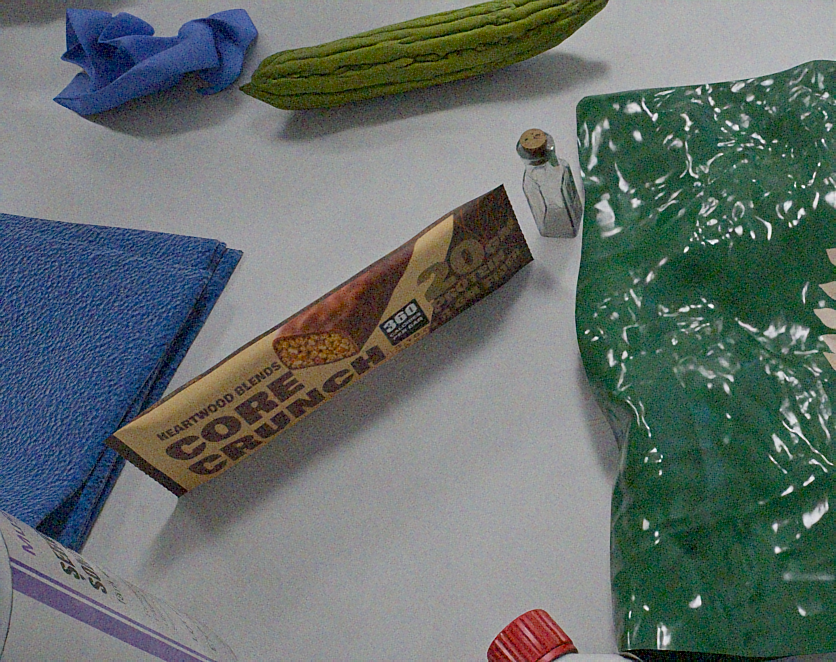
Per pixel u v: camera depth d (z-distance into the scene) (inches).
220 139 22.31
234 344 19.75
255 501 18.15
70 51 23.27
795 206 20.20
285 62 21.59
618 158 21.51
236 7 24.36
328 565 17.56
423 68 22.05
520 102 22.69
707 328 19.12
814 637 16.30
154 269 20.02
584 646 16.86
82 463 17.92
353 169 21.83
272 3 24.40
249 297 20.28
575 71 23.12
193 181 21.75
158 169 21.93
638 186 21.34
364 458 18.55
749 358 18.75
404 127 22.39
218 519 17.98
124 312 19.51
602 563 17.55
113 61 23.12
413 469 18.44
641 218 20.95
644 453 16.76
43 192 21.68
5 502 17.13
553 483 18.28
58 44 23.90
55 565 12.36
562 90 22.85
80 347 19.17
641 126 21.72
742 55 23.29
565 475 18.35
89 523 17.81
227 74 22.88
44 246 20.27
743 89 22.64
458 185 21.58
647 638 15.21
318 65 21.64
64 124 22.63
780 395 18.39
